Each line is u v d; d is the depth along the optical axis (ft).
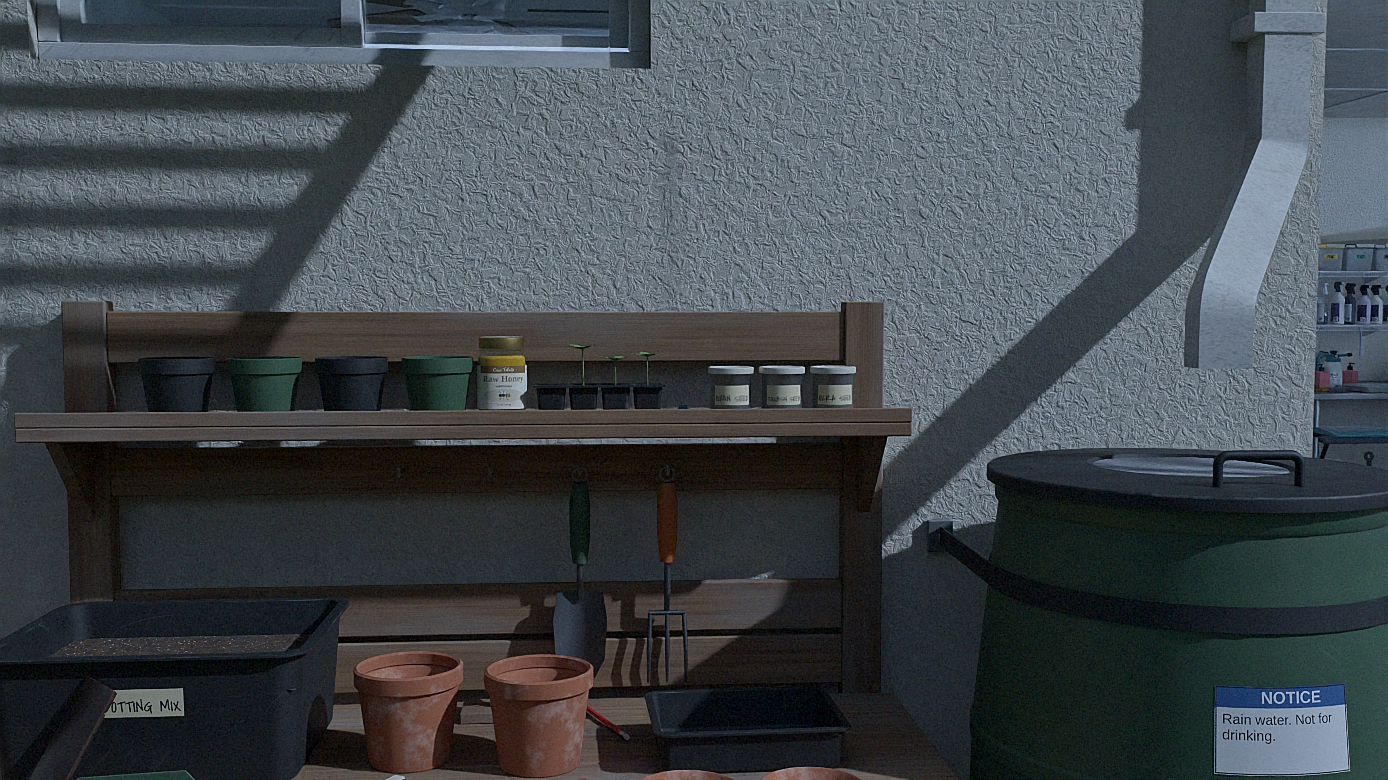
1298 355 7.043
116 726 5.453
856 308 6.689
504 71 6.641
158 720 5.462
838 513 6.915
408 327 6.546
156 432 6.009
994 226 6.877
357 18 6.699
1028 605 5.611
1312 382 7.058
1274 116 6.690
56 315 6.559
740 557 6.892
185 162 6.556
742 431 6.207
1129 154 6.905
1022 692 5.604
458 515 6.769
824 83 6.763
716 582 6.747
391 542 6.753
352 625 6.622
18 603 6.636
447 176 6.654
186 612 6.379
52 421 5.972
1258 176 6.514
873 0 6.754
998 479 5.807
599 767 5.736
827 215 6.809
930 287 6.873
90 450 6.413
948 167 6.839
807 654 6.804
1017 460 6.172
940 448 6.933
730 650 6.773
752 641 6.778
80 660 5.366
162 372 6.081
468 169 6.659
